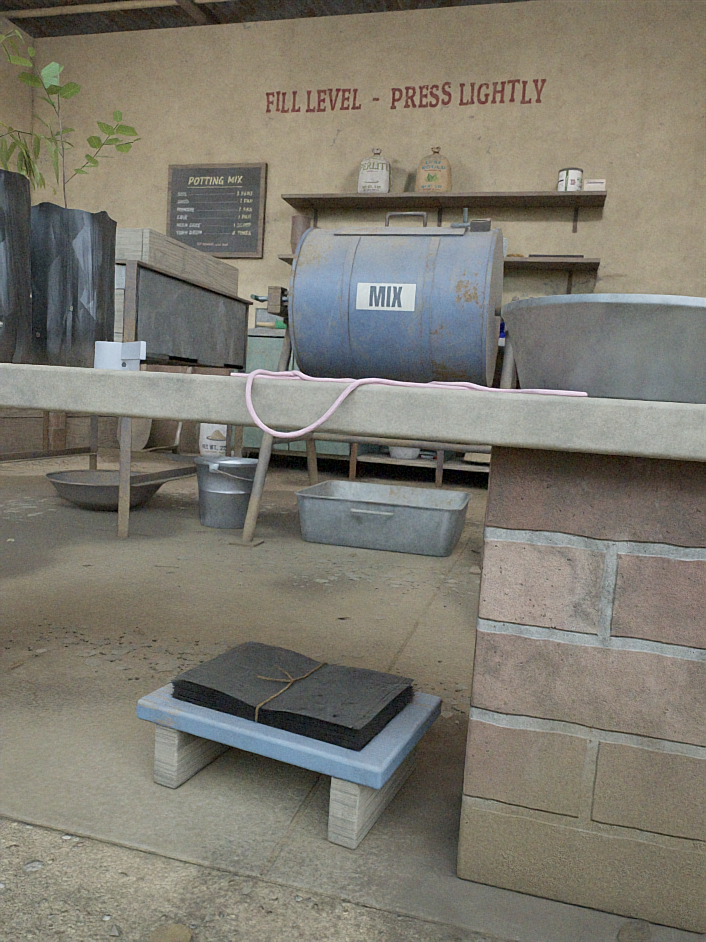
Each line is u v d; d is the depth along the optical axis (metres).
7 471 3.379
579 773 0.641
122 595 1.523
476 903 0.649
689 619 0.607
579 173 4.008
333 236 2.162
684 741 0.616
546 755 0.648
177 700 0.811
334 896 0.649
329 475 4.092
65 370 0.699
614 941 0.614
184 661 1.173
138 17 4.884
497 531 0.643
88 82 4.930
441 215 4.383
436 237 2.073
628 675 0.623
